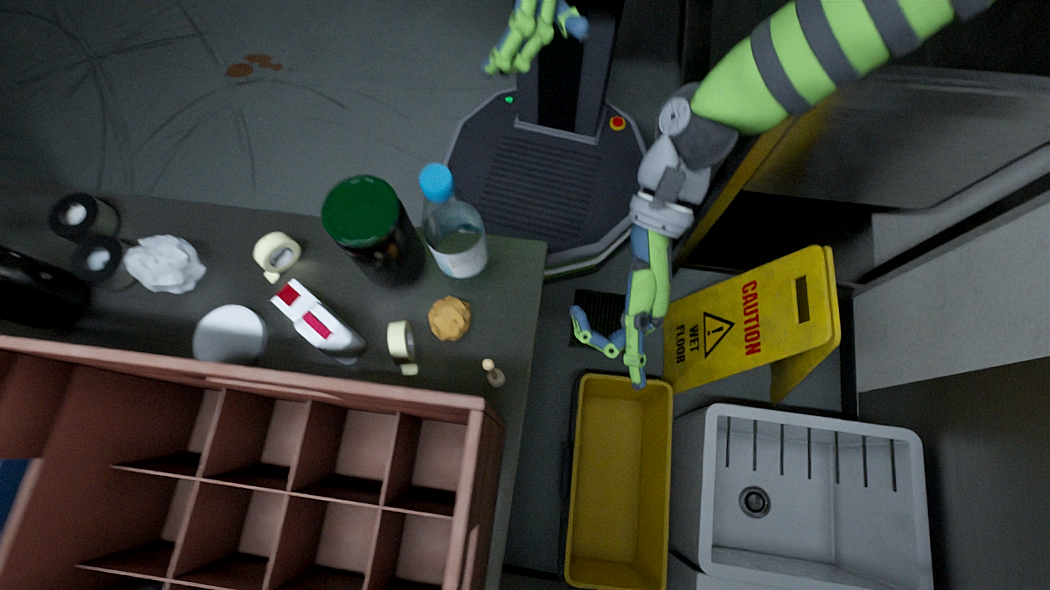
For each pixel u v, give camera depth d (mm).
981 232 987
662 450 1198
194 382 468
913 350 1172
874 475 1174
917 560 1016
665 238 472
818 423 1099
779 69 356
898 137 806
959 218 1090
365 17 1904
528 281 629
